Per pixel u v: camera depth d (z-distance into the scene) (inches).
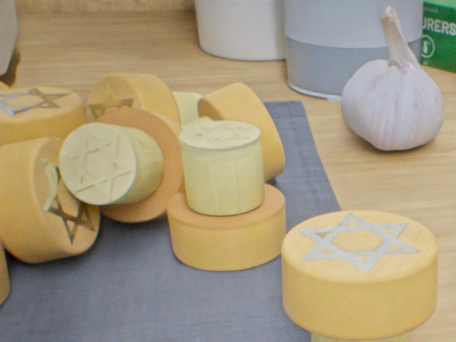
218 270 13.93
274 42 24.79
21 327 12.47
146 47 26.25
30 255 13.52
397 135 18.01
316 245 10.33
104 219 15.67
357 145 19.25
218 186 13.55
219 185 13.54
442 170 18.04
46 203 13.14
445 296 13.51
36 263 14.15
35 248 13.36
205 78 23.54
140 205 14.71
